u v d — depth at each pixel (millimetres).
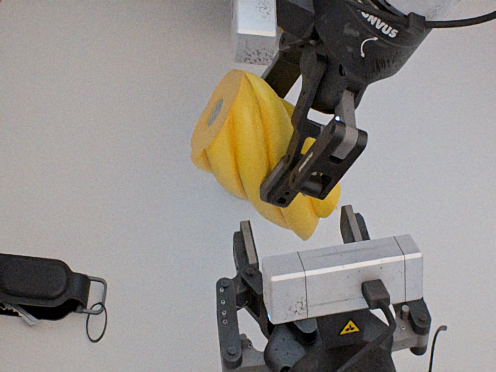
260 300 655
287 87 757
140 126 958
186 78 988
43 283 844
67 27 1014
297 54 735
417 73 1000
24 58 994
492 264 899
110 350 847
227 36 1015
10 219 905
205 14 1028
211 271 887
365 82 641
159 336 855
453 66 1006
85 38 1008
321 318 584
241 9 604
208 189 927
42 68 988
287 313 564
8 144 944
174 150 947
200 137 734
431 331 866
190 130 958
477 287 887
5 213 908
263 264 572
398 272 569
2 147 942
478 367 850
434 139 963
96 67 991
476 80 999
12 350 844
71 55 997
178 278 882
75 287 849
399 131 966
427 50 1015
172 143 950
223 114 711
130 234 902
